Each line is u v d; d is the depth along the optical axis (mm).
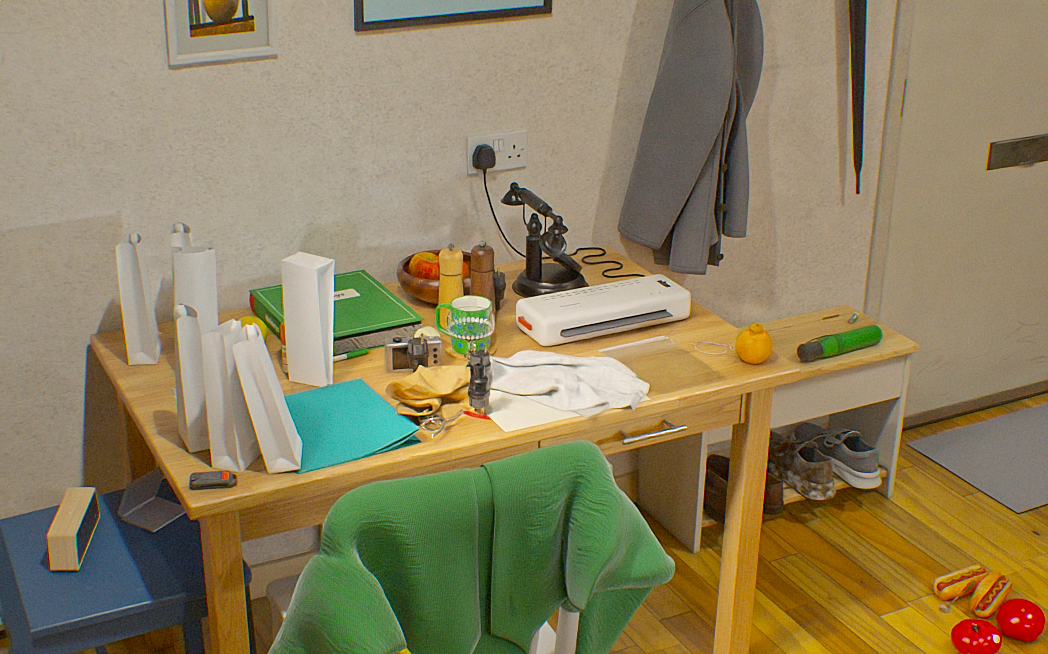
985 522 3719
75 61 2762
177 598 2608
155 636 3179
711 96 3225
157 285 3003
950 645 3236
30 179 2805
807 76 3560
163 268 2995
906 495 3842
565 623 2397
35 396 2971
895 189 3827
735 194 3384
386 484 2111
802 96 3576
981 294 4124
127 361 2835
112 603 2577
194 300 2731
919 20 3655
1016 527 3697
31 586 2621
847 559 3558
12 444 2986
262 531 2474
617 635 2485
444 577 2147
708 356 2883
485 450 2564
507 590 2223
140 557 2715
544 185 3336
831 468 3648
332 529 2073
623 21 3271
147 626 2617
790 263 3756
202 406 2491
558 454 2205
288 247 3105
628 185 3383
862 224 3820
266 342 2924
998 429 4177
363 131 3085
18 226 2828
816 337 3678
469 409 2664
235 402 2403
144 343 2812
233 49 2883
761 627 3297
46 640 2528
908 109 3747
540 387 2693
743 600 3055
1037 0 3812
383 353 2881
